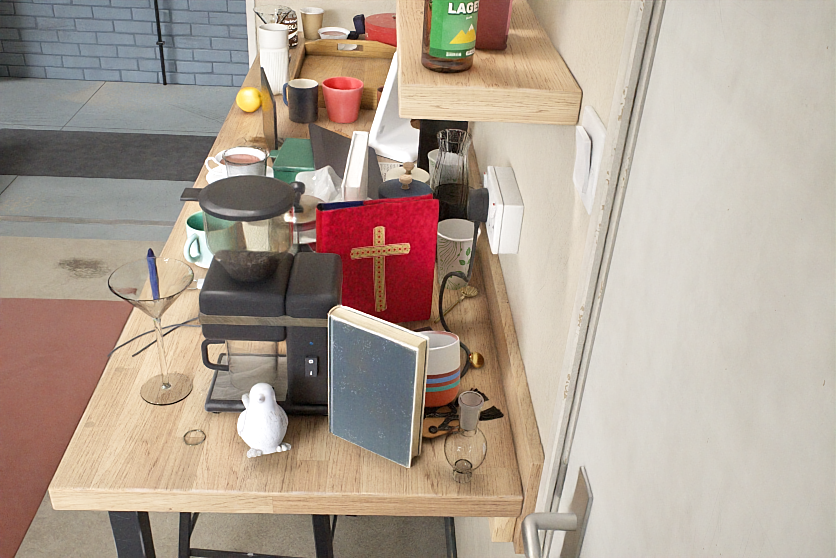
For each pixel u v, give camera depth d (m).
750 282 0.480
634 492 0.676
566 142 0.952
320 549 1.729
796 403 0.424
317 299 1.033
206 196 0.999
